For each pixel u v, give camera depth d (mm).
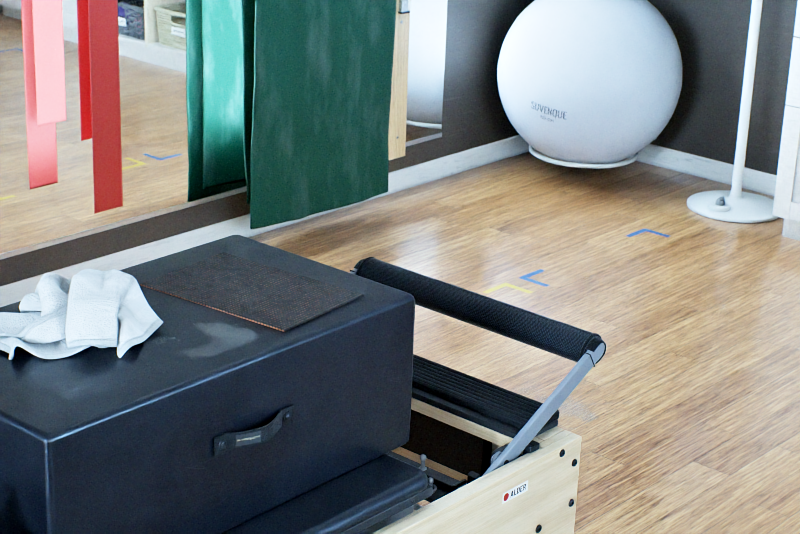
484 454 3008
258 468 2468
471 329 4578
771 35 5714
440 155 5891
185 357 2386
